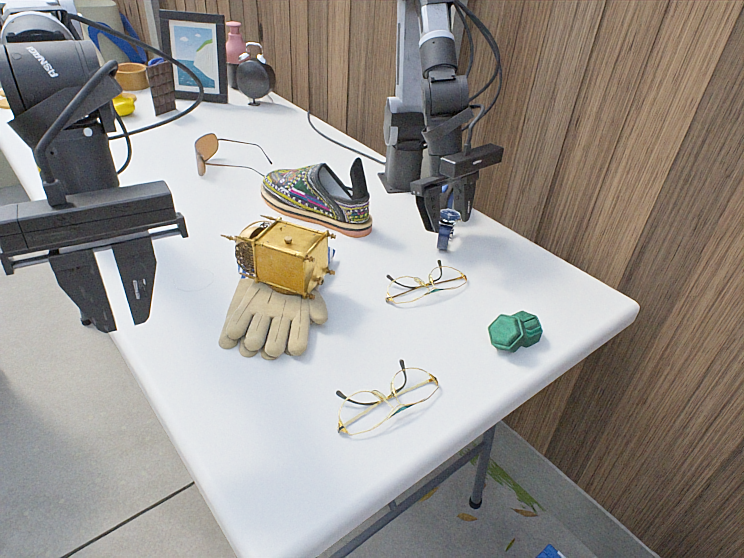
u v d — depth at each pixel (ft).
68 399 5.021
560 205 3.337
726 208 2.606
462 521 4.311
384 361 2.341
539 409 4.128
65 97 1.361
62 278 1.534
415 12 3.151
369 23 4.140
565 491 4.179
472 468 4.706
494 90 3.434
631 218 2.999
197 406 2.083
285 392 2.166
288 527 1.724
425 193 2.849
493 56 3.350
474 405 2.176
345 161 3.949
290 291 2.524
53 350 5.499
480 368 2.345
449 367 2.337
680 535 3.497
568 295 2.812
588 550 4.194
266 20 5.296
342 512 1.781
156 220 1.422
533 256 3.090
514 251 3.119
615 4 2.684
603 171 3.030
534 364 2.387
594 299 2.799
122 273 1.606
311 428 2.034
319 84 4.952
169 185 3.480
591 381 3.631
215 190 3.468
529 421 4.269
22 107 1.339
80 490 4.317
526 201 3.529
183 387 2.153
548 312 2.688
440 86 2.718
